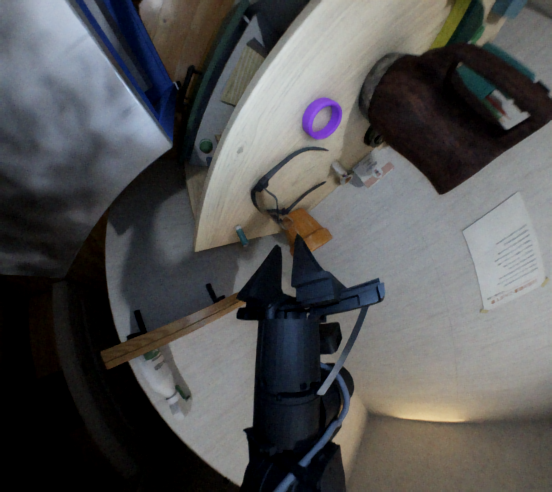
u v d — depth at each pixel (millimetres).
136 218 302
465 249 145
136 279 241
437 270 211
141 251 283
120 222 252
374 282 76
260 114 90
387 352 328
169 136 78
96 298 623
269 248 652
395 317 311
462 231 147
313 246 328
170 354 209
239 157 131
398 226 281
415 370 234
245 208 240
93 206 52
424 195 209
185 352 239
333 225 420
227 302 280
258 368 71
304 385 59
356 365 432
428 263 230
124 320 168
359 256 380
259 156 145
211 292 388
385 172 240
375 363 364
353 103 102
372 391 368
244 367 310
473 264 129
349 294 84
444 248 192
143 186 356
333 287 78
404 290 288
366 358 395
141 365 112
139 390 533
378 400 338
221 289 420
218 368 265
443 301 195
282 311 101
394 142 101
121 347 88
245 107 77
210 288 393
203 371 235
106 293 829
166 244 357
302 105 94
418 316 253
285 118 105
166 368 156
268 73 53
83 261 382
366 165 267
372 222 332
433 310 217
